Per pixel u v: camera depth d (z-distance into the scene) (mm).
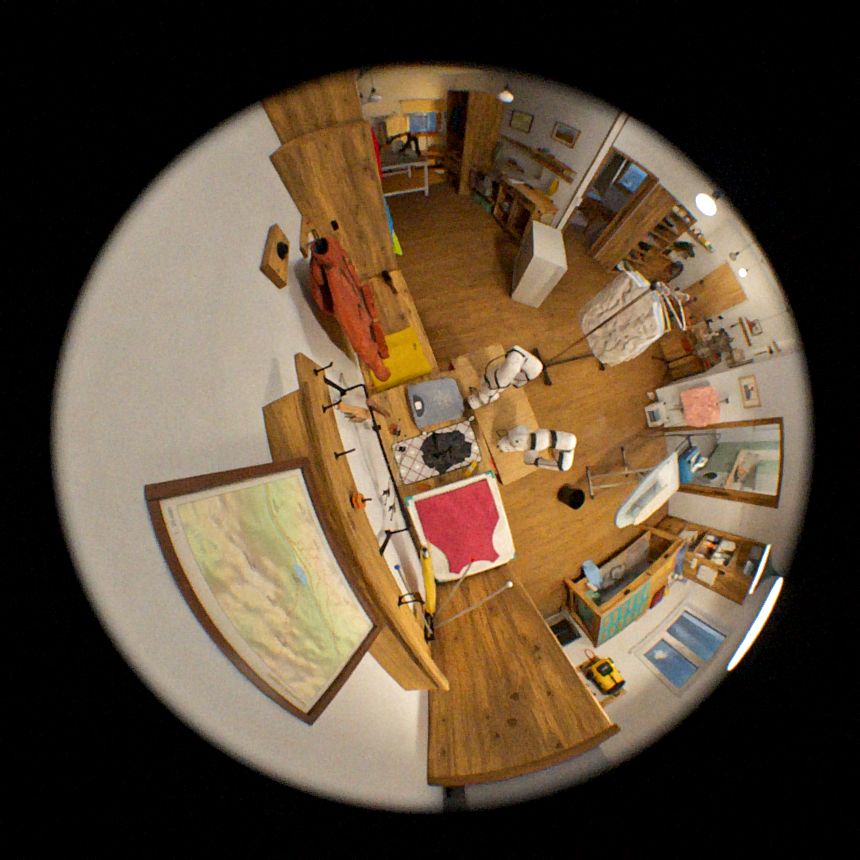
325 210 629
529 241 1581
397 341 1307
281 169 252
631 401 2107
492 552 1066
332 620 234
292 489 282
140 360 76
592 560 2040
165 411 122
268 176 220
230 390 252
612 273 2165
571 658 1197
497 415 1342
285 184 351
